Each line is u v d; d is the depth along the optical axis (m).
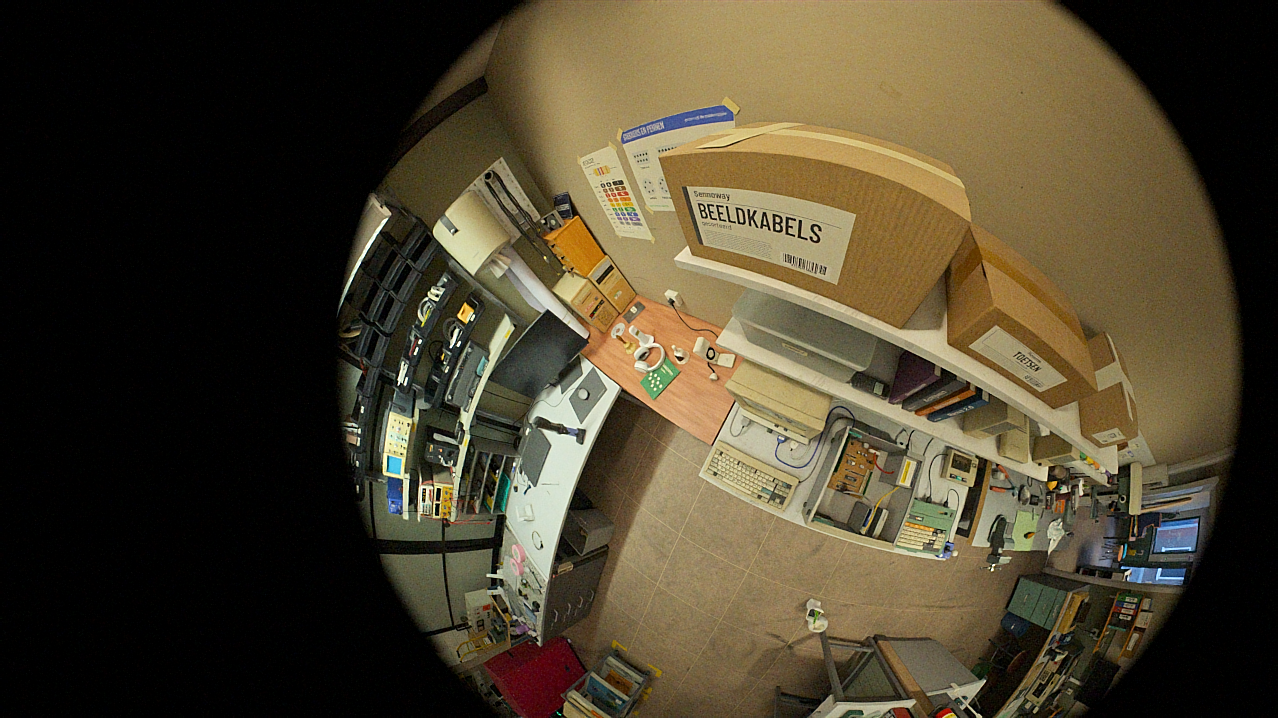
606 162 0.376
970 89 0.084
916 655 0.610
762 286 0.291
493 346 0.497
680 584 1.099
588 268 0.852
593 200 0.553
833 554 1.278
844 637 0.928
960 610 0.911
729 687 0.602
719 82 0.182
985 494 0.706
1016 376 0.225
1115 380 0.132
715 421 0.984
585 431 0.890
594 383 1.001
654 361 1.093
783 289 0.282
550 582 0.465
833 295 0.267
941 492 0.824
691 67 0.146
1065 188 0.101
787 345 0.483
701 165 0.160
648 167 0.394
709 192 0.191
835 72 0.142
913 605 1.022
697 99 0.216
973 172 0.194
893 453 0.850
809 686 0.648
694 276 0.841
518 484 0.669
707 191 0.190
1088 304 0.192
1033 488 0.675
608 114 0.221
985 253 0.205
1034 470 0.425
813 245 0.212
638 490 1.393
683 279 0.895
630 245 0.787
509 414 0.772
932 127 0.168
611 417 1.617
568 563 0.671
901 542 0.691
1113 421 0.122
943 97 0.117
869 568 1.216
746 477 0.832
